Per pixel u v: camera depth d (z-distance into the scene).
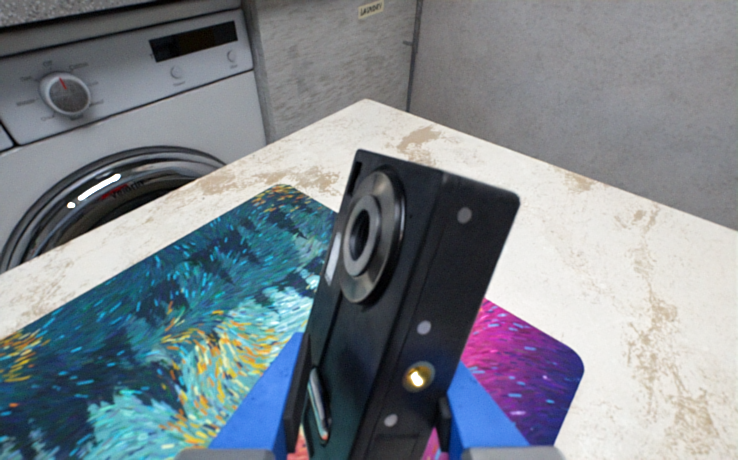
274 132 0.768
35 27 0.441
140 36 0.522
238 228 0.325
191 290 0.275
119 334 0.247
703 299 0.277
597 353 0.244
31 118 0.470
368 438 0.084
